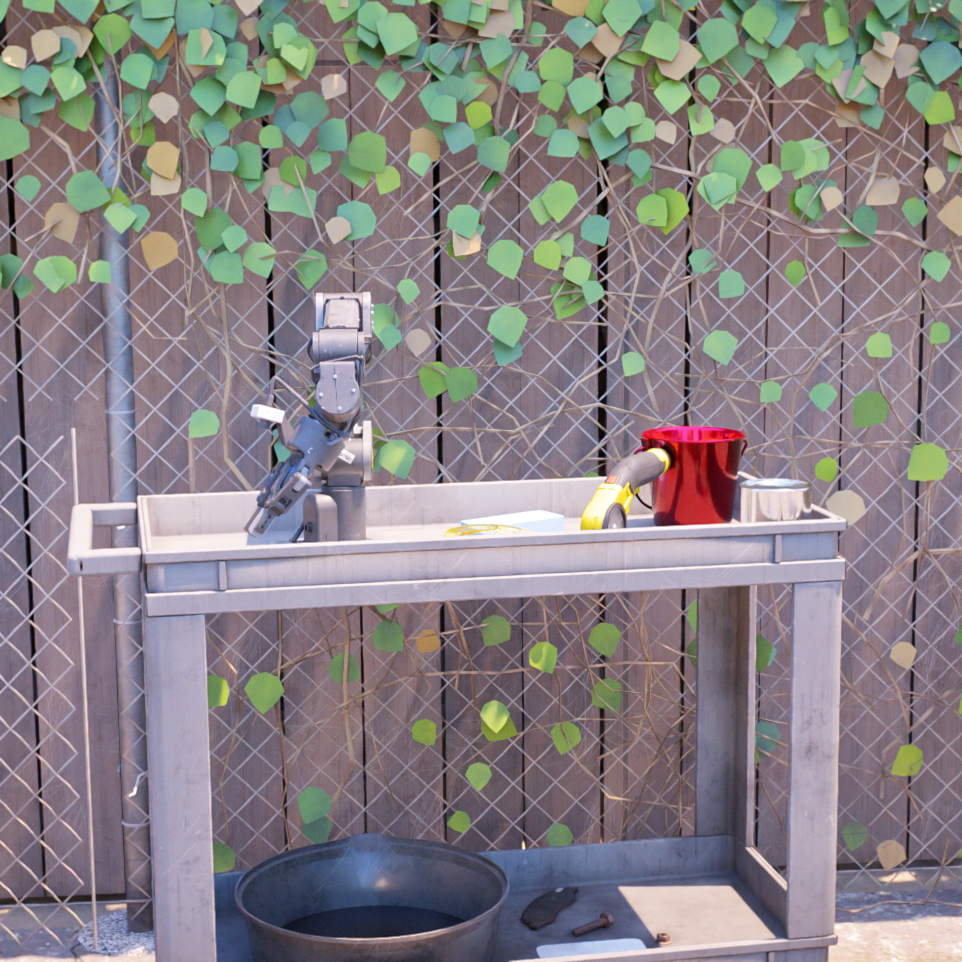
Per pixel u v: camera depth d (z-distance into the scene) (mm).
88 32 2992
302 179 3070
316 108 3063
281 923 2866
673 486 2820
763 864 2952
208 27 2991
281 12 3015
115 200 3040
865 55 3100
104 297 3131
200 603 2423
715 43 3069
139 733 3249
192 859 2475
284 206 3074
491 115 3062
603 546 2524
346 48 3043
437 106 3049
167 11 2978
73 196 3016
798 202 3132
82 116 3012
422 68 3064
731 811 3078
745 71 3101
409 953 2591
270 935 2632
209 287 3125
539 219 3111
